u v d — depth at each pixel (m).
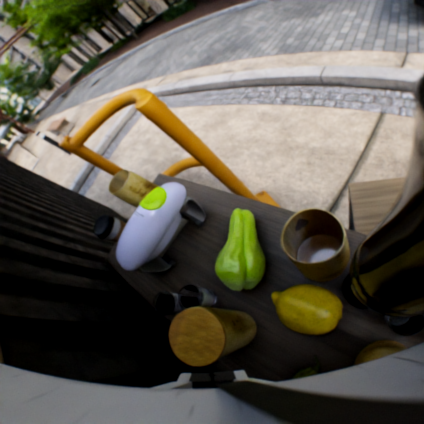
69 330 0.248
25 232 0.449
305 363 0.272
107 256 0.651
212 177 1.856
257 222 0.416
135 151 2.749
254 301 0.355
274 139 1.701
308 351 0.279
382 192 0.463
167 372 0.261
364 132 1.332
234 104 2.153
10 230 0.410
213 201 0.490
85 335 0.265
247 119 1.956
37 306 0.240
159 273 0.481
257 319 0.339
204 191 0.515
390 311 0.080
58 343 0.217
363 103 1.415
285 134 1.668
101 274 0.510
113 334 0.305
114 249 0.597
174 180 0.586
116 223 0.494
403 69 1.196
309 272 0.263
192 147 0.856
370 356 0.195
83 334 0.263
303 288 0.275
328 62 1.773
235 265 0.328
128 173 0.473
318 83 1.685
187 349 0.240
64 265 0.432
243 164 1.750
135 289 0.497
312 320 0.241
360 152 1.298
